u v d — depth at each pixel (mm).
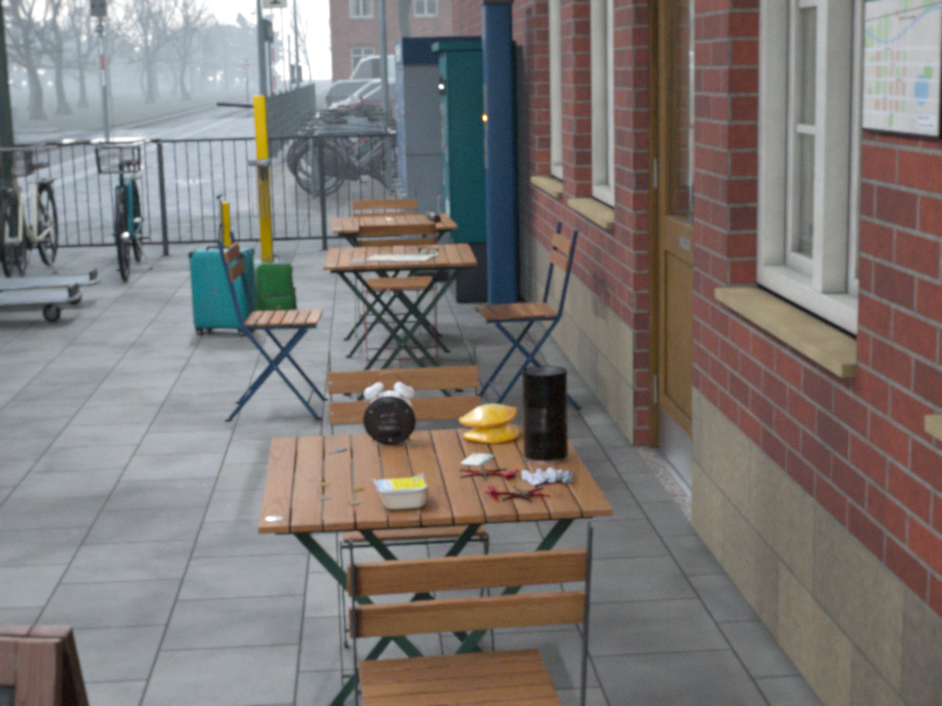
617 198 6347
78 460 6171
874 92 3093
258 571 4740
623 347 6326
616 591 4482
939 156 2791
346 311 9855
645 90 5900
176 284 11333
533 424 3195
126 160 11340
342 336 8926
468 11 14265
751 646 4031
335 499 2975
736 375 4408
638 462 5935
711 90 4582
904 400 3026
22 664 1548
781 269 4333
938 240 2813
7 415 7032
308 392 7384
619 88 6194
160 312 10003
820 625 3650
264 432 6580
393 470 3180
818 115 3819
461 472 3151
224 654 4064
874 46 3082
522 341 8622
